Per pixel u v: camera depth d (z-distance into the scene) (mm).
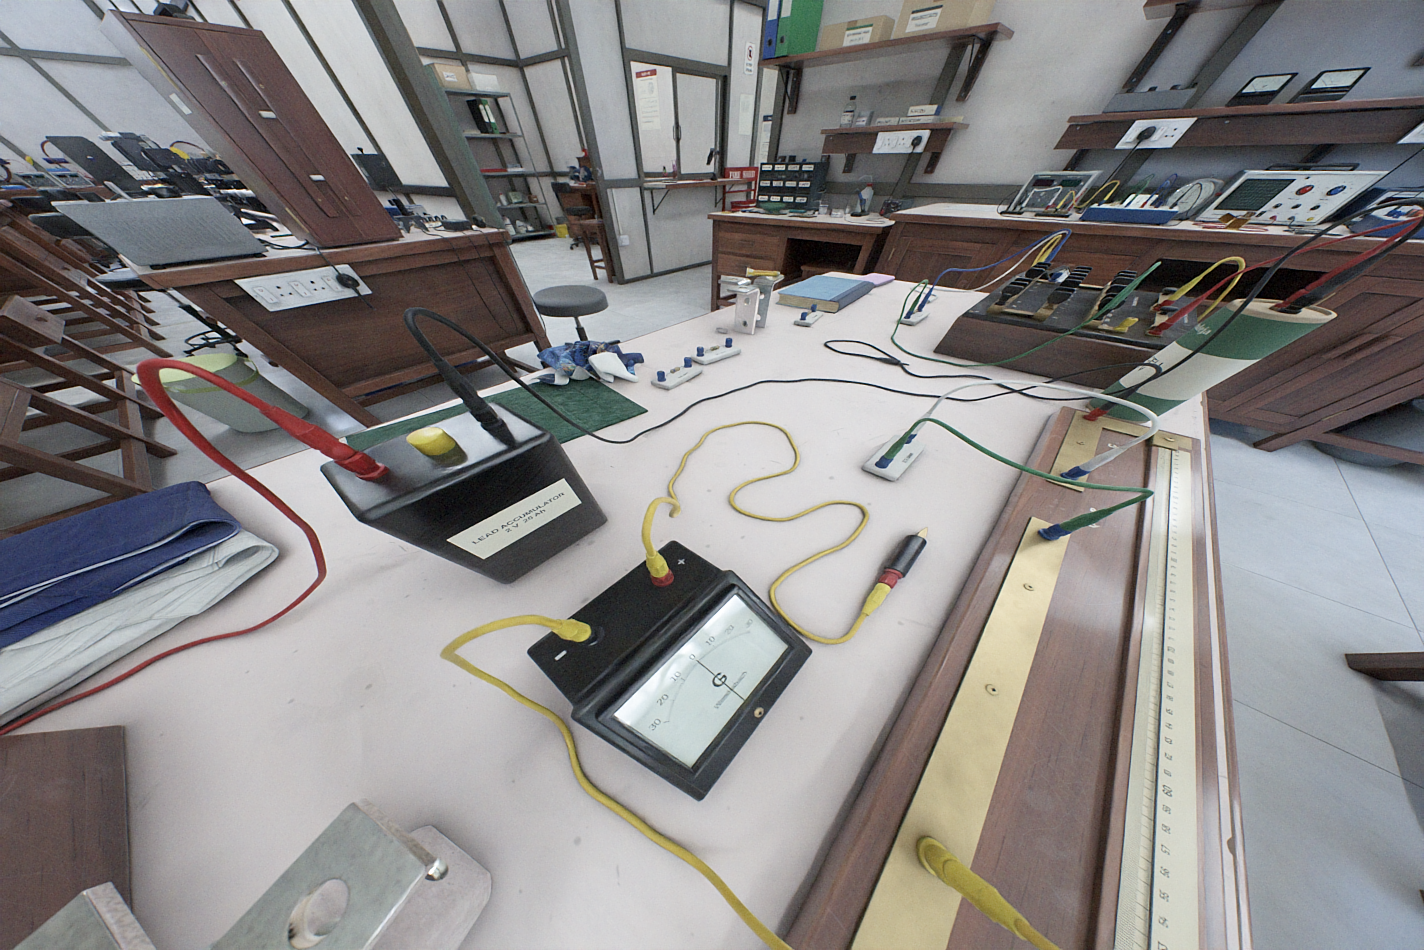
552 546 265
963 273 1627
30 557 247
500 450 180
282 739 193
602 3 2156
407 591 259
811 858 158
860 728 194
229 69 683
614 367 466
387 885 98
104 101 4135
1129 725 176
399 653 226
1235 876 153
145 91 4255
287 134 769
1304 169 1271
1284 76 1131
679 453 377
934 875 141
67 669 207
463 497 176
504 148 4834
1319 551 1087
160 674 218
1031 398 454
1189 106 1316
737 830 165
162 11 650
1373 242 1002
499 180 5015
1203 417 417
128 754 189
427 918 125
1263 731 752
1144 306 508
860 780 178
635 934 143
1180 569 242
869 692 207
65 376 1488
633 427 415
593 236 5077
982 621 220
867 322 668
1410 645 878
